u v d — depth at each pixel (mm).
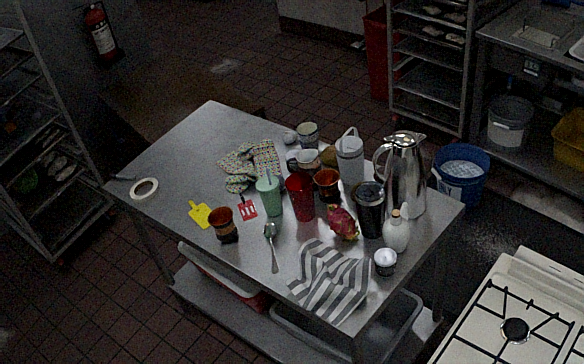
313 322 2240
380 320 2243
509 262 1572
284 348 2186
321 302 1467
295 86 3487
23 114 2200
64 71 2663
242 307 2283
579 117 2862
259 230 1639
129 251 2776
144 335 2512
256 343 2197
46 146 2227
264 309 2276
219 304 2292
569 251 2736
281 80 3534
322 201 1671
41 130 2088
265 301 2237
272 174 1751
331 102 3376
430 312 2266
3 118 2208
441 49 2712
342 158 1623
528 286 1532
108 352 2467
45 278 2706
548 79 2313
